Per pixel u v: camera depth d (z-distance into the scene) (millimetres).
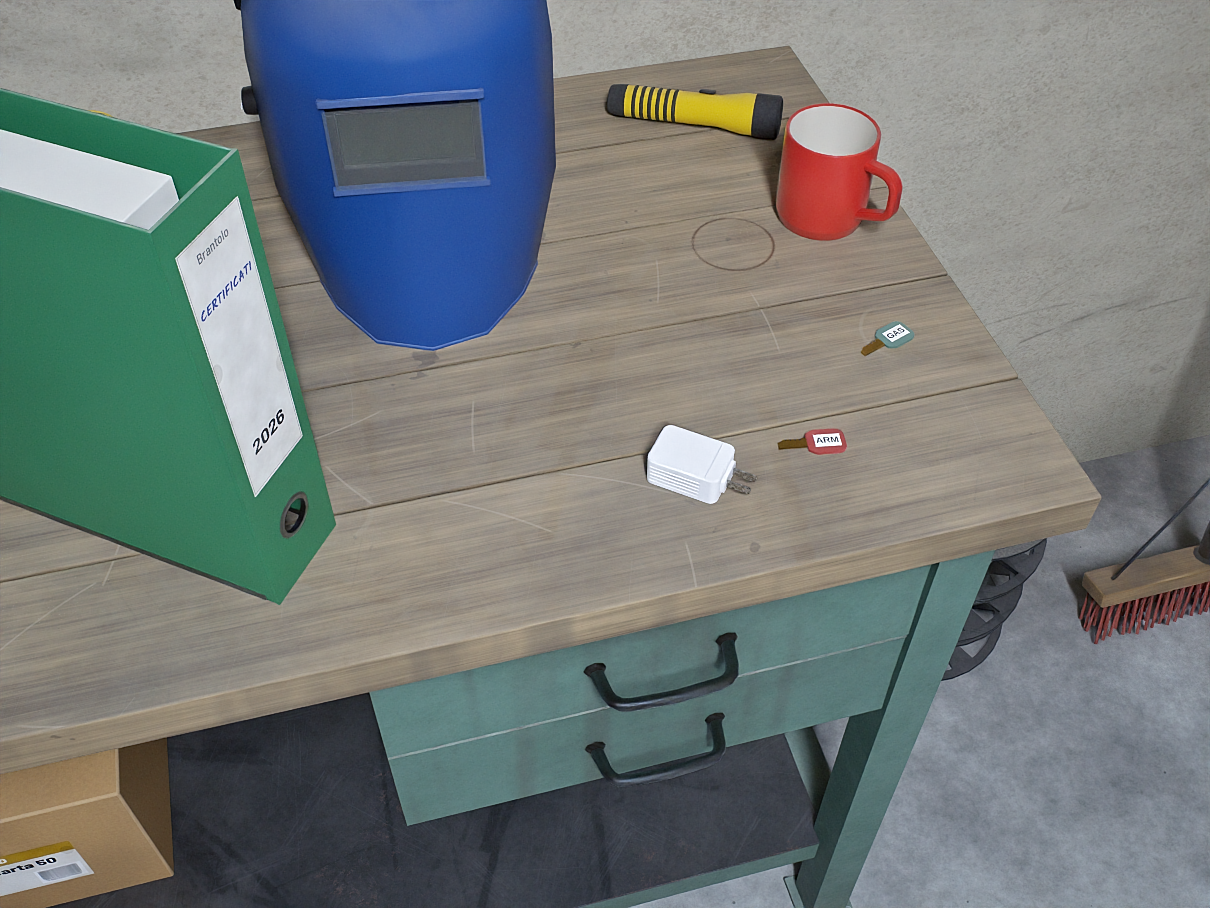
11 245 635
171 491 764
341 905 1401
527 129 909
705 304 1023
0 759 766
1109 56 1440
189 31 1125
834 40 1322
